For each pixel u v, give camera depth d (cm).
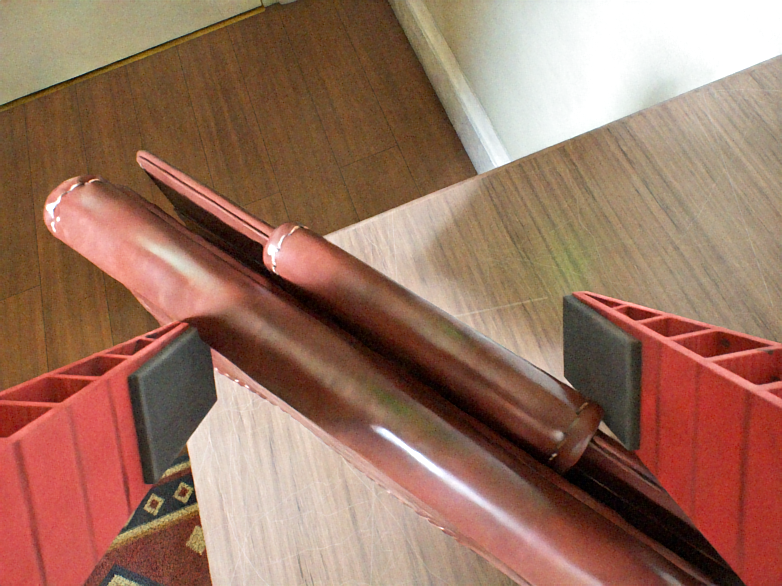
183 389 10.0
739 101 32.6
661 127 32.7
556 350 28.5
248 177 136.2
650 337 8.1
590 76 63.5
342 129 137.7
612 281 29.5
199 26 157.2
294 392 9.9
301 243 11.0
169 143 144.2
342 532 26.6
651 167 31.8
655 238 30.1
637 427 8.7
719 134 31.9
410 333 9.9
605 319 9.6
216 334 10.7
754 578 6.1
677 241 29.8
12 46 144.9
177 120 146.9
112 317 126.3
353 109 139.7
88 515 7.2
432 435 9.1
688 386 7.2
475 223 32.0
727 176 30.9
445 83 123.9
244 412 29.6
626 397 8.7
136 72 156.1
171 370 9.5
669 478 7.9
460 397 10.1
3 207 143.8
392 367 10.6
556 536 8.3
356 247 32.6
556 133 79.3
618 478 9.4
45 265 134.7
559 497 8.7
